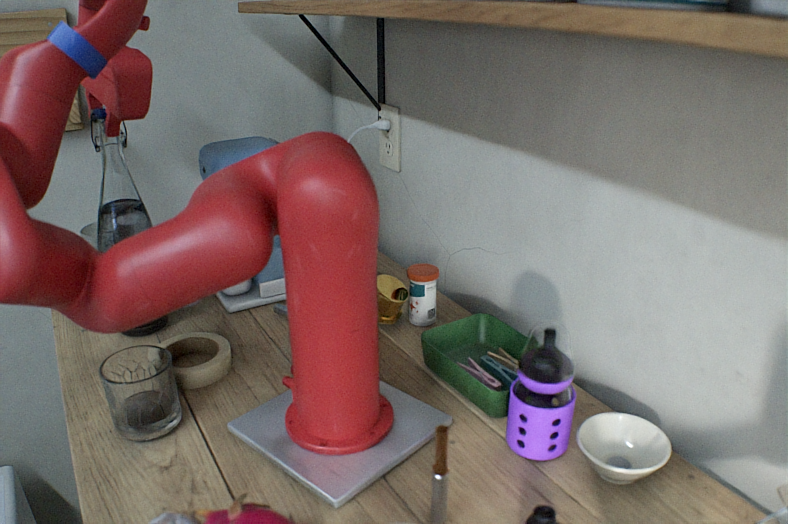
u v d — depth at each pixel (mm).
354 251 600
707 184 607
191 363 868
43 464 1283
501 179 895
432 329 865
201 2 1118
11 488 1126
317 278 606
